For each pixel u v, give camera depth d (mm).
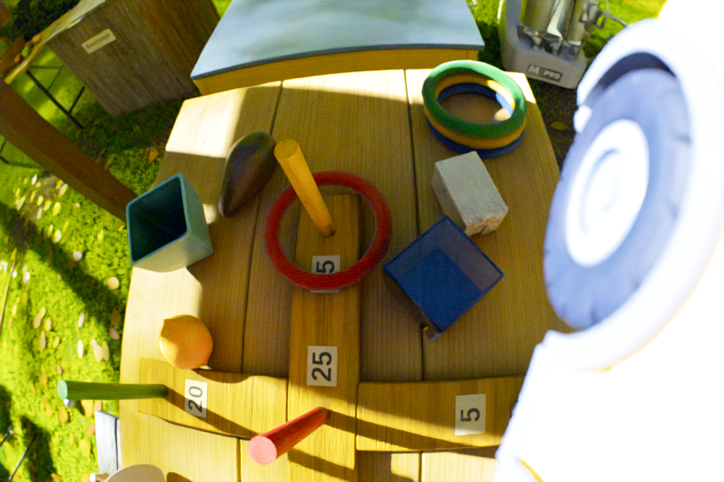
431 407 285
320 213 304
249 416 299
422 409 286
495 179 382
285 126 448
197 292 375
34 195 1621
